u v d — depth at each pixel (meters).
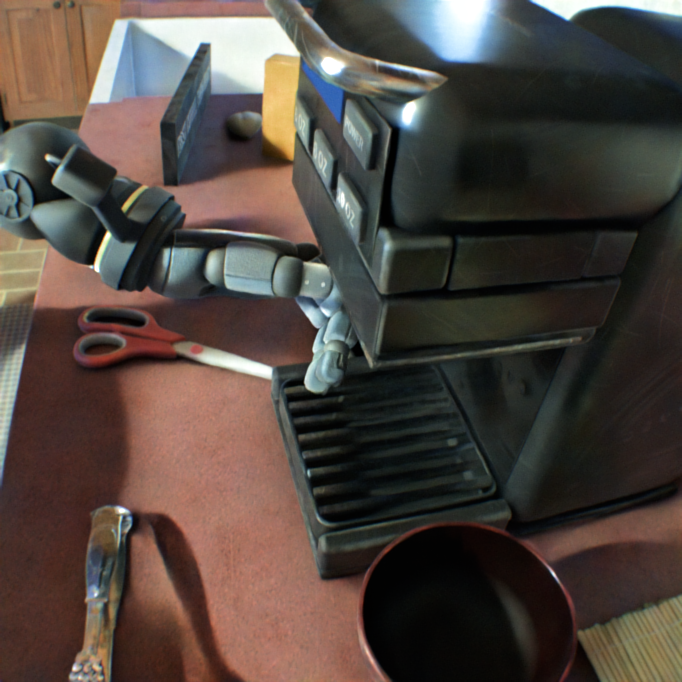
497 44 0.252
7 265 2.121
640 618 0.397
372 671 0.309
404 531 0.404
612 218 0.269
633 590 0.421
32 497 0.438
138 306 0.608
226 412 0.519
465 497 0.456
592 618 0.404
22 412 0.496
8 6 2.443
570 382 0.351
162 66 1.587
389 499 0.420
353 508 0.413
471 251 0.258
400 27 0.259
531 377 0.384
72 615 0.376
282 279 0.352
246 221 0.737
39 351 0.550
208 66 0.971
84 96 2.790
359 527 0.406
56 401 0.509
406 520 0.411
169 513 0.442
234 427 0.508
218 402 0.526
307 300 0.395
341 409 0.511
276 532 0.440
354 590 0.411
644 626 0.392
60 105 2.790
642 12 0.344
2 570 0.392
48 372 0.532
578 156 0.239
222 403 0.526
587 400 0.354
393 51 0.242
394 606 0.379
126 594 0.392
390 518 0.414
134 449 0.482
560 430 0.372
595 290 0.293
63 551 0.409
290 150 0.850
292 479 0.475
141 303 0.612
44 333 0.568
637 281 0.300
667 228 0.280
